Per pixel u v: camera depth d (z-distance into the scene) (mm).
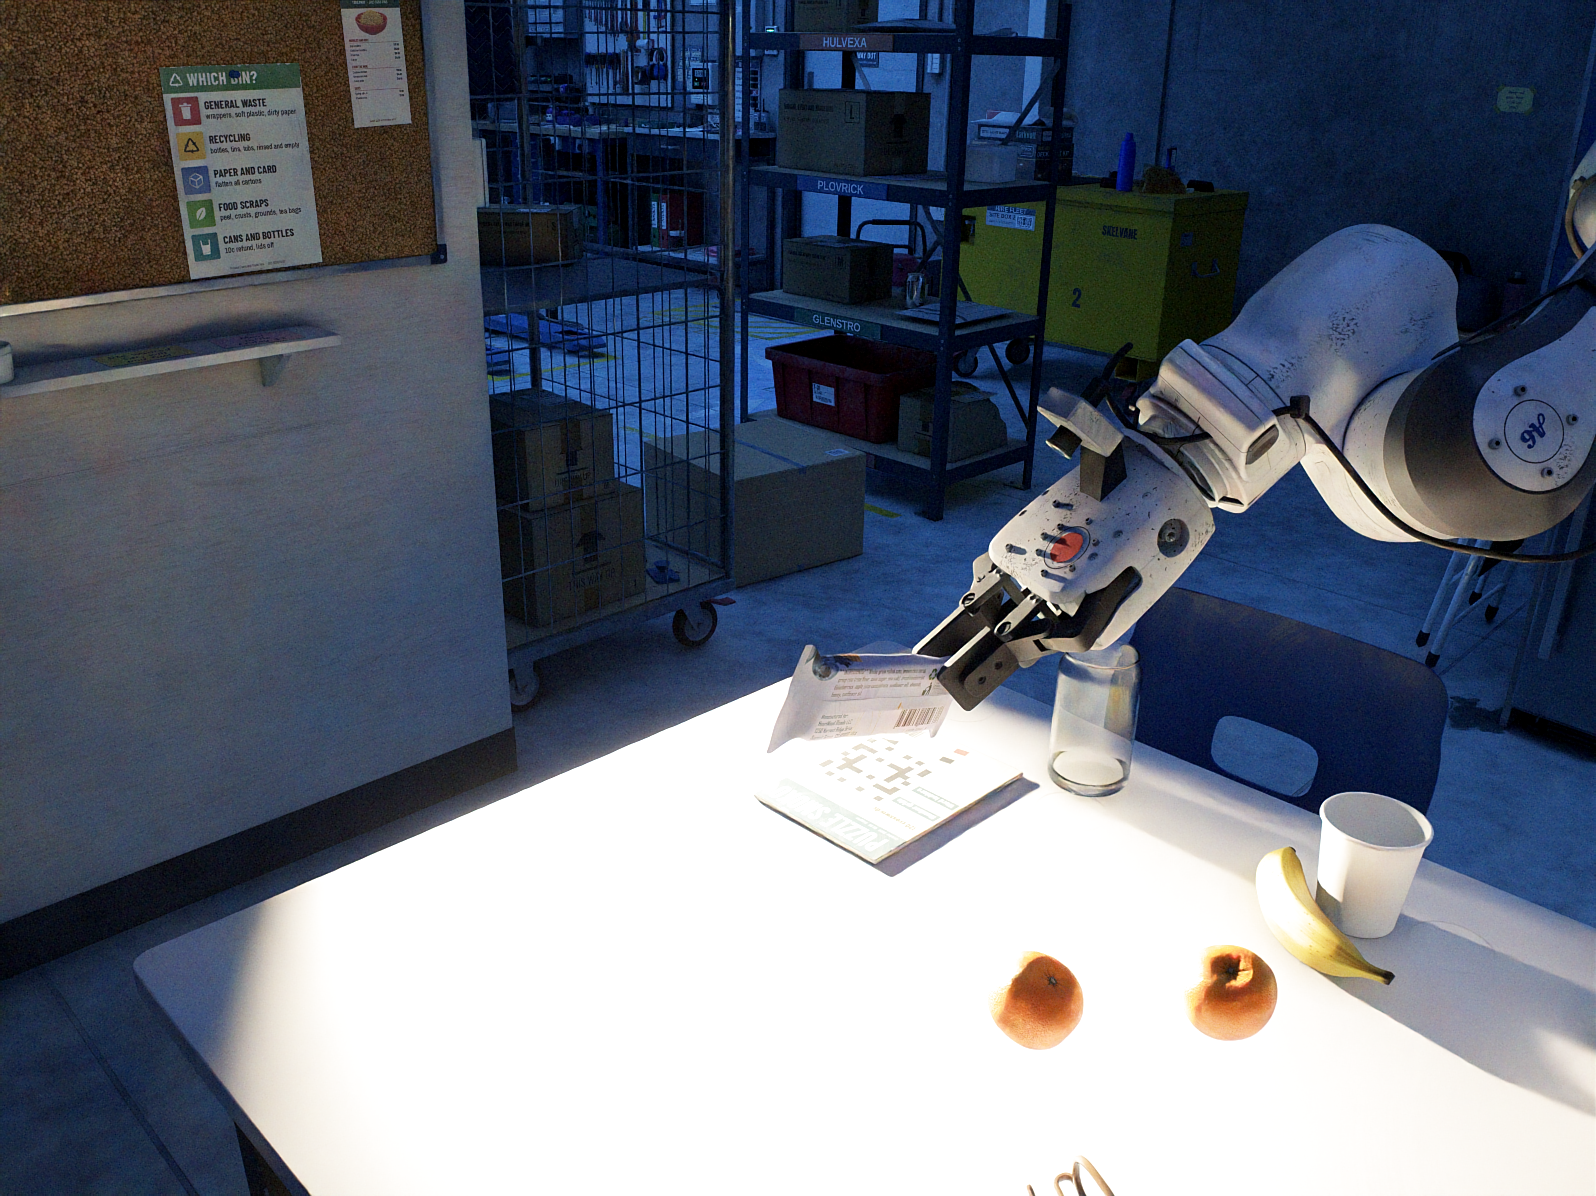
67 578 1908
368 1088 838
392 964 954
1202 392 665
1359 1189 773
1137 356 5184
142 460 1939
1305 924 964
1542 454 616
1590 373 629
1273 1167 790
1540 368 624
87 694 1978
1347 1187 775
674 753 1251
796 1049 882
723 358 2932
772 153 7554
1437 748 1309
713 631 3211
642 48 8009
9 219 1704
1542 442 616
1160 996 938
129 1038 1895
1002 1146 805
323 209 2013
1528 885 2324
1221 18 5516
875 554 3814
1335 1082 858
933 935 1000
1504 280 4999
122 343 1869
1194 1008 843
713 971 956
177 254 1876
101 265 1805
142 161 1803
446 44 2091
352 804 2382
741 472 3503
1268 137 5514
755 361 6118
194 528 2027
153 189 1825
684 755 1248
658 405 5338
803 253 4399
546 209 2933
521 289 2660
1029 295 5470
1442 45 4927
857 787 1189
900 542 3911
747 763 1237
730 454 2998
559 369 5898
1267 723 1451
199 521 2029
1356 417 721
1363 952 986
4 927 1979
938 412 3965
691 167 8109
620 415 5184
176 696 2083
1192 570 3747
